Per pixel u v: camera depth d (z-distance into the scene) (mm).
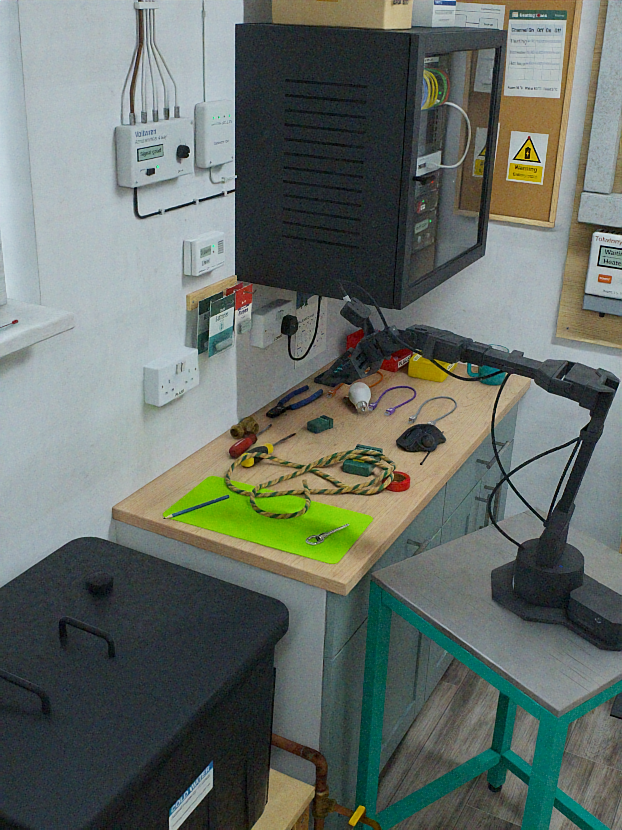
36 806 1223
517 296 2669
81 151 1675
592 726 2644
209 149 1967
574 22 2342
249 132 2075
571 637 1692
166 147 1825
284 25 1979
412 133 1902
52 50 1560
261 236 2151
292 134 2028
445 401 2554
